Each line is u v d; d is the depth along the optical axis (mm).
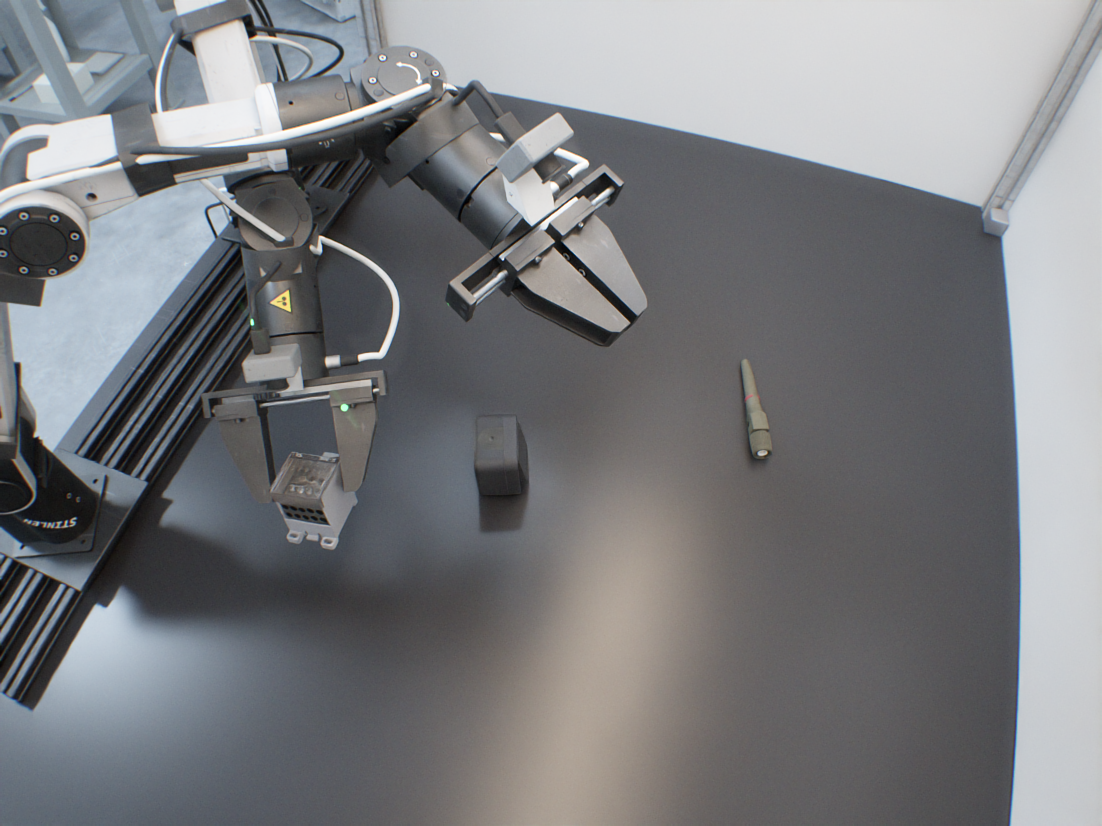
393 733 624
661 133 1097
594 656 665
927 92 919
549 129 411
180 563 707
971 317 902
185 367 821
